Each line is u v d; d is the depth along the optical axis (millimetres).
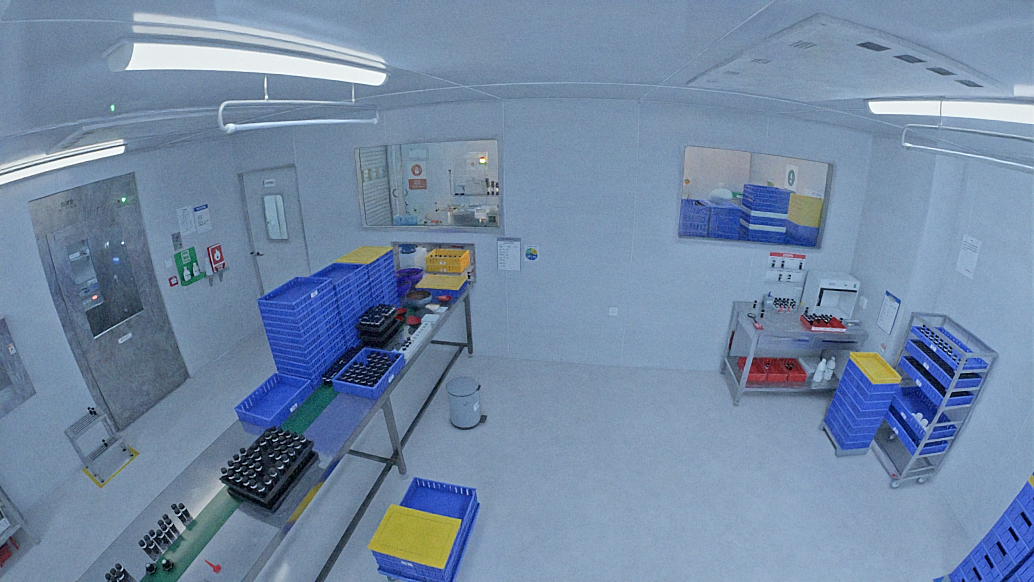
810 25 591
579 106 3118
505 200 3544
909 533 1561
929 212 1949
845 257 3056
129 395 2688
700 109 2921
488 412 3287
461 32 1000
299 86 1565
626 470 2620
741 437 2804
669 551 1959
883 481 2045
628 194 3314
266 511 1344
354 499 2357
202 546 1105
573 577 1863
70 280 2075
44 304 1812
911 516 1673
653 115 3025
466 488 2180
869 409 2207
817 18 553
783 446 2633
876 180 2597
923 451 1794
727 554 1866
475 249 3774
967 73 464
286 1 573
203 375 3583
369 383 2195
